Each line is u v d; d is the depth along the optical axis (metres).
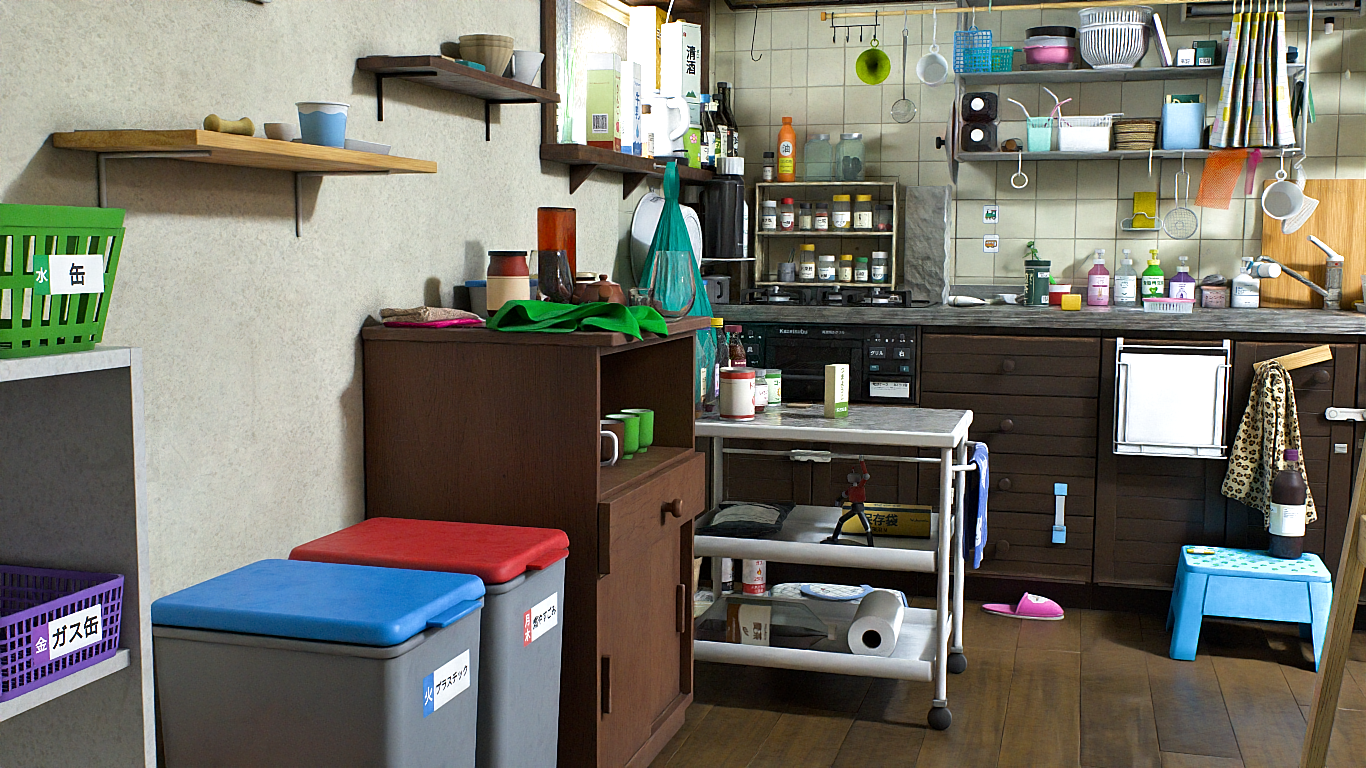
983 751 2.679
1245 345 3.508
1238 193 4.008
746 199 4.288
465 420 2.261
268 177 2.024
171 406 1.826
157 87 1.775
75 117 1.634
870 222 4.234
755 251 4.310
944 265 4.074
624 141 3.399
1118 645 3.403
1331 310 3.860
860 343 3.780
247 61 1.963
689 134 3.908
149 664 1.319
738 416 2.882
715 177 3.984
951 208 4.182
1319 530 3.505
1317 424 3.481
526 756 2.007
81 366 1.215
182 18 1.819
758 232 4.302
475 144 2.704
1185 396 3.504
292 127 1.761
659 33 4.100
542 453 2.228
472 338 2.234
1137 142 3.901
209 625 1.642
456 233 2.636
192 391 1.868
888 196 4.297
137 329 1.754
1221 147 3.801
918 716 2.877
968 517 2.951
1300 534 3.337
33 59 1.565
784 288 4.400
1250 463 3.449
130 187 1.732
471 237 2.702
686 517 2.642
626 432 2.581
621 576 2.359
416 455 2.293
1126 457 3.622
